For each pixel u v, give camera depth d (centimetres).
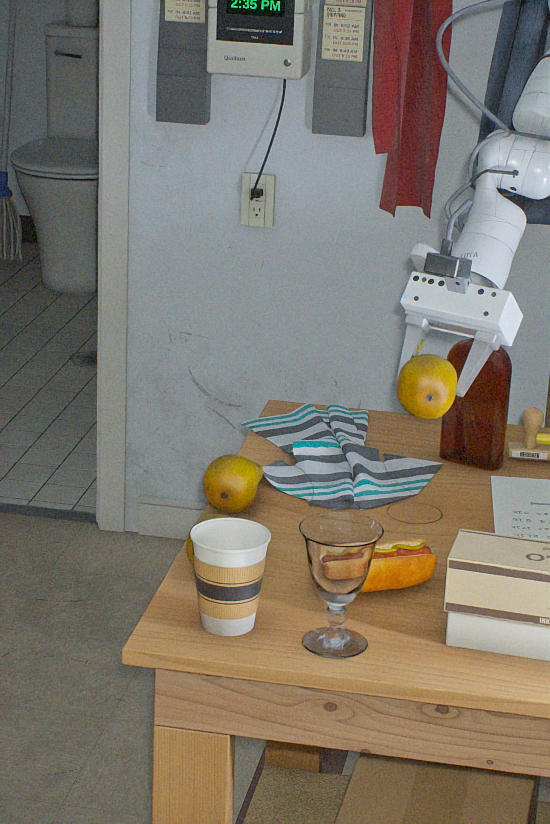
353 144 385.9
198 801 208.8
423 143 379.3
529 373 395.3
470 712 198.5
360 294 396.6
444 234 388.6
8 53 626.6
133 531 426.2
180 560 222.9
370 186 388.2
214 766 206.8
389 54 365.8
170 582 216.9
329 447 256.0
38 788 320.6
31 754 331.2
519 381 396.4
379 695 196.5
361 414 272.3
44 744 334.7
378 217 390.1
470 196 384.9
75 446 476.1
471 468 255.4
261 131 388.7
